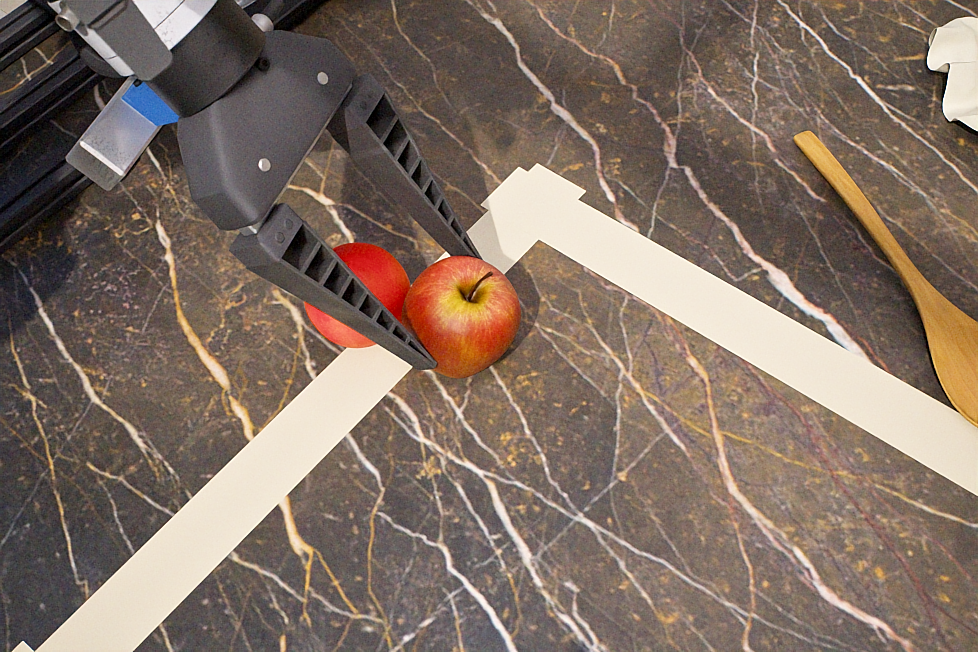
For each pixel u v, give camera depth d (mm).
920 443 582
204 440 609
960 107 707
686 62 746
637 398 608
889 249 635
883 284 639
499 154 711
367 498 584
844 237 659
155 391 628
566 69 749
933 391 599
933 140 696
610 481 582
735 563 553
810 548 555
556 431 600
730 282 646
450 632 543
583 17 776
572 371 619
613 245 665
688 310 637
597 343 629
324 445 603
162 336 649
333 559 567
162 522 584
